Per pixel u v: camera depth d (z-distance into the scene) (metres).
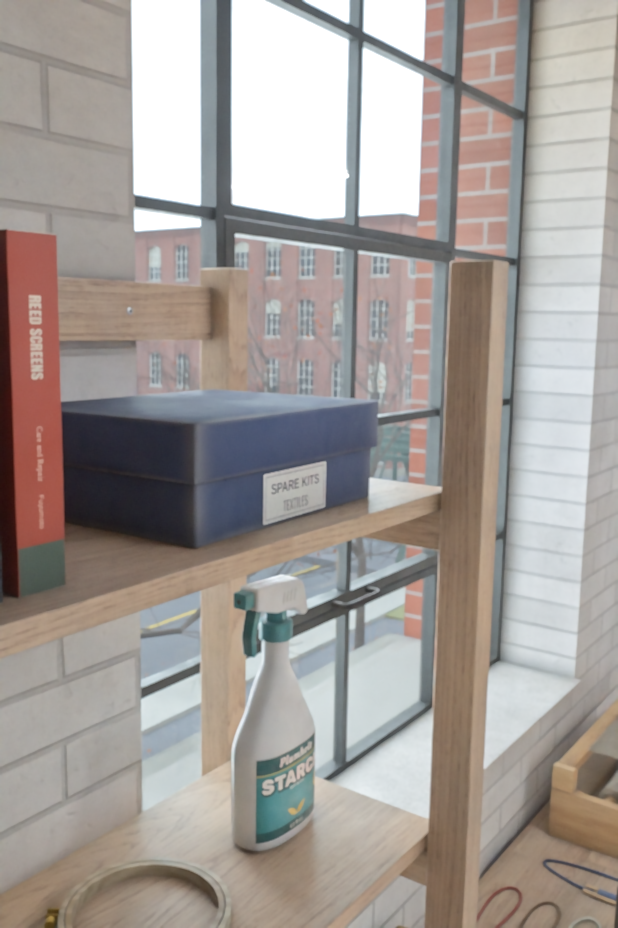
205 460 0.633
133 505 0.671
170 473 0.640
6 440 0.510
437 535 0.877
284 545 0.673
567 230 2.167
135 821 0.942
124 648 0.985
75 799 0.949
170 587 0.577
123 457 0.664
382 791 1.716
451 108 1.888
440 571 0.877
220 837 0.915
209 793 1.000
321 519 0.744
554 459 2.252
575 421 2.209
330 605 1.694
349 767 1.807
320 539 0.712
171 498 0.648
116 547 0.642
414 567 1.954
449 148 1.901
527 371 2.267
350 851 0.894
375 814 0.962
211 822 0.942
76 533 0.682
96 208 0.891
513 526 2.338
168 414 0.680
